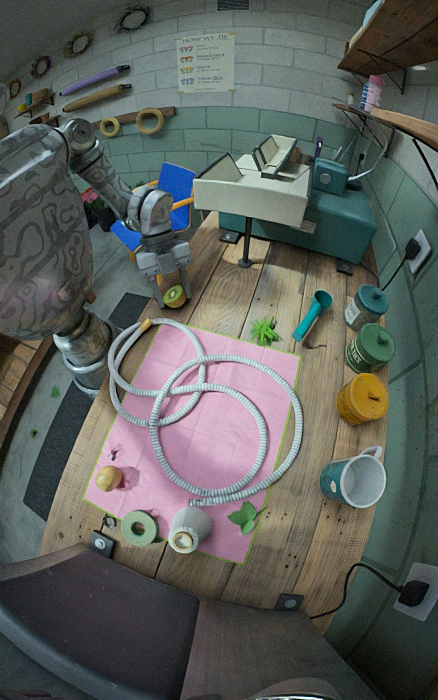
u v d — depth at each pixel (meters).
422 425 0.314
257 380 0.452
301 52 0.474
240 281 0.575
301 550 0.307
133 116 1.169
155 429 0.385
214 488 0.361
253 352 0.480
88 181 0.433
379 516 0.326
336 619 0.228
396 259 0.534
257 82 0.819
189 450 0.391
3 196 0.220
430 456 0.268
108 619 0.100
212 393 0.440
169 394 0.423
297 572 0.286
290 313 0.530
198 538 0.247
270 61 0.622
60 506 0.330
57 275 0.413
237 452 0.390
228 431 0.407
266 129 1.155
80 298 0.501
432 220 0.346
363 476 0.331
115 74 0.719
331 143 1.089
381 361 0.387
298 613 0.229
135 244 1.338
